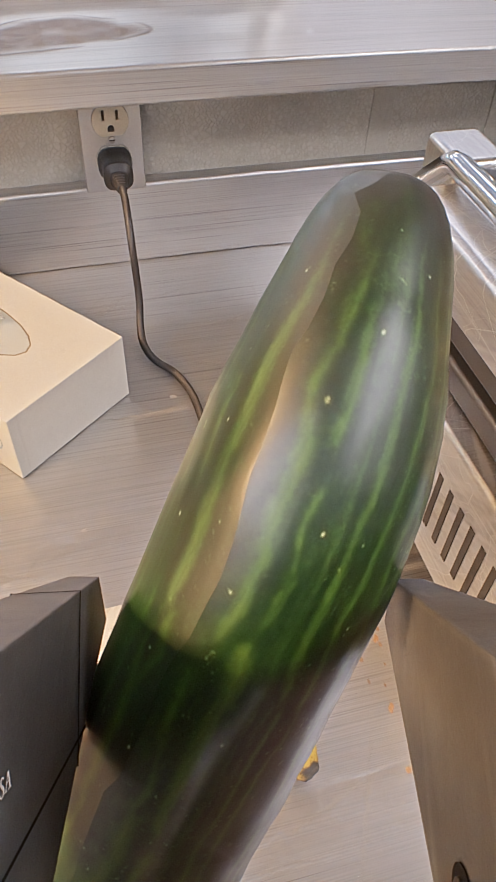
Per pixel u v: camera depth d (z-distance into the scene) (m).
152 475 0.574
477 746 0.074
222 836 0.106
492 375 0.393
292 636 0.095
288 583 0.093
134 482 0.569
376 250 0.096
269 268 0.777
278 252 0.799
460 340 0.420
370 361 0.092
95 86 0.535
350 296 0.094
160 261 0.779
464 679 0.079
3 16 0.599
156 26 0.592
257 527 0.092
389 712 0.450
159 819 0.100
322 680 0.102
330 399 0.091
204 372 0.660
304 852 0.394
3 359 0.565
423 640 0.098
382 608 0.105
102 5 0.626
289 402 0.092
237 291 0.747
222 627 0.094
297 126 0.746
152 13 0.615
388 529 0.097
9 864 0.073
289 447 0.091
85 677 0.109
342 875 0.387
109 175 0.649
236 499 0.093
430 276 0.098
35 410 0.541
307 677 0.099
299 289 0.098
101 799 0.102
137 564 0.518
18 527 0.536
